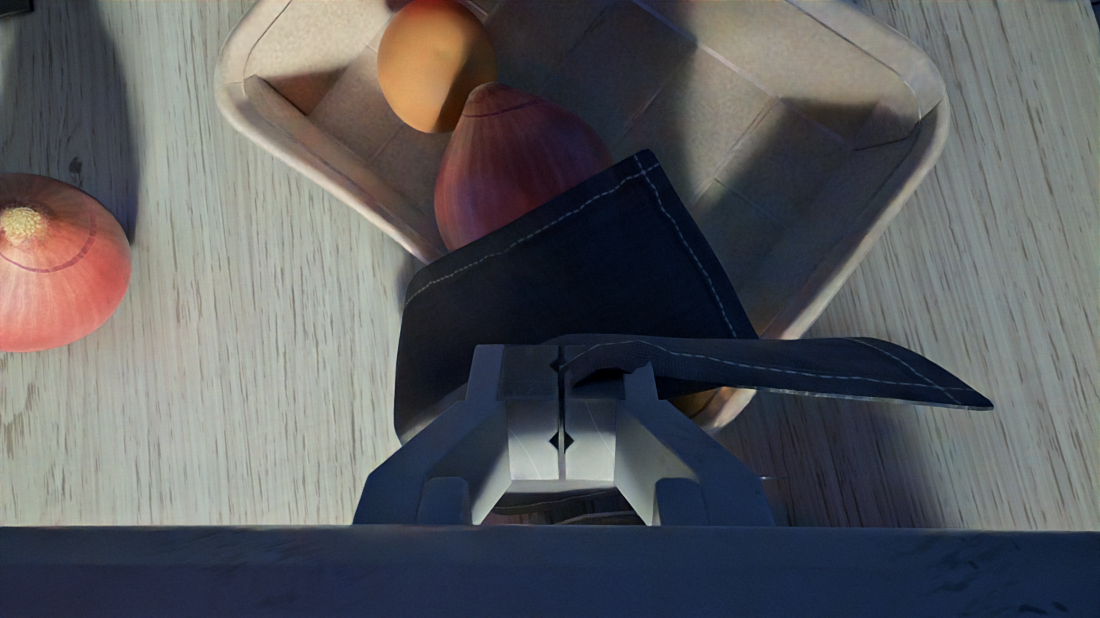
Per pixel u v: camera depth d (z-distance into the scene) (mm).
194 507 290
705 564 67
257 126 265
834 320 269
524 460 111
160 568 69
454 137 235
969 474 256
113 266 269
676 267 226
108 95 321
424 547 71
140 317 305
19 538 74
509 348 115
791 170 278
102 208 274
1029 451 255
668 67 290
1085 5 274
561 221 219
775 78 277
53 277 248
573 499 235
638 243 225
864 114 262
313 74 298
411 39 250
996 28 277
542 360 112
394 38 253
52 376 306
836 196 260
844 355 132
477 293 239
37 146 322
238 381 295
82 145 319
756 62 278
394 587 66
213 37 319
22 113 325
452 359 256
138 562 70
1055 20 274
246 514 287
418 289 259
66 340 271
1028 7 276
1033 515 252
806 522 261
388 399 286
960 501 255
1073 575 65
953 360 262
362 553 70
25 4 330
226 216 306
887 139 256
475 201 221
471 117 232
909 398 113
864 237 231
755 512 82
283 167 306
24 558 71
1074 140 267
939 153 233
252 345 297
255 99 273
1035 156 268
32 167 321
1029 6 276
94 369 304
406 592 66
